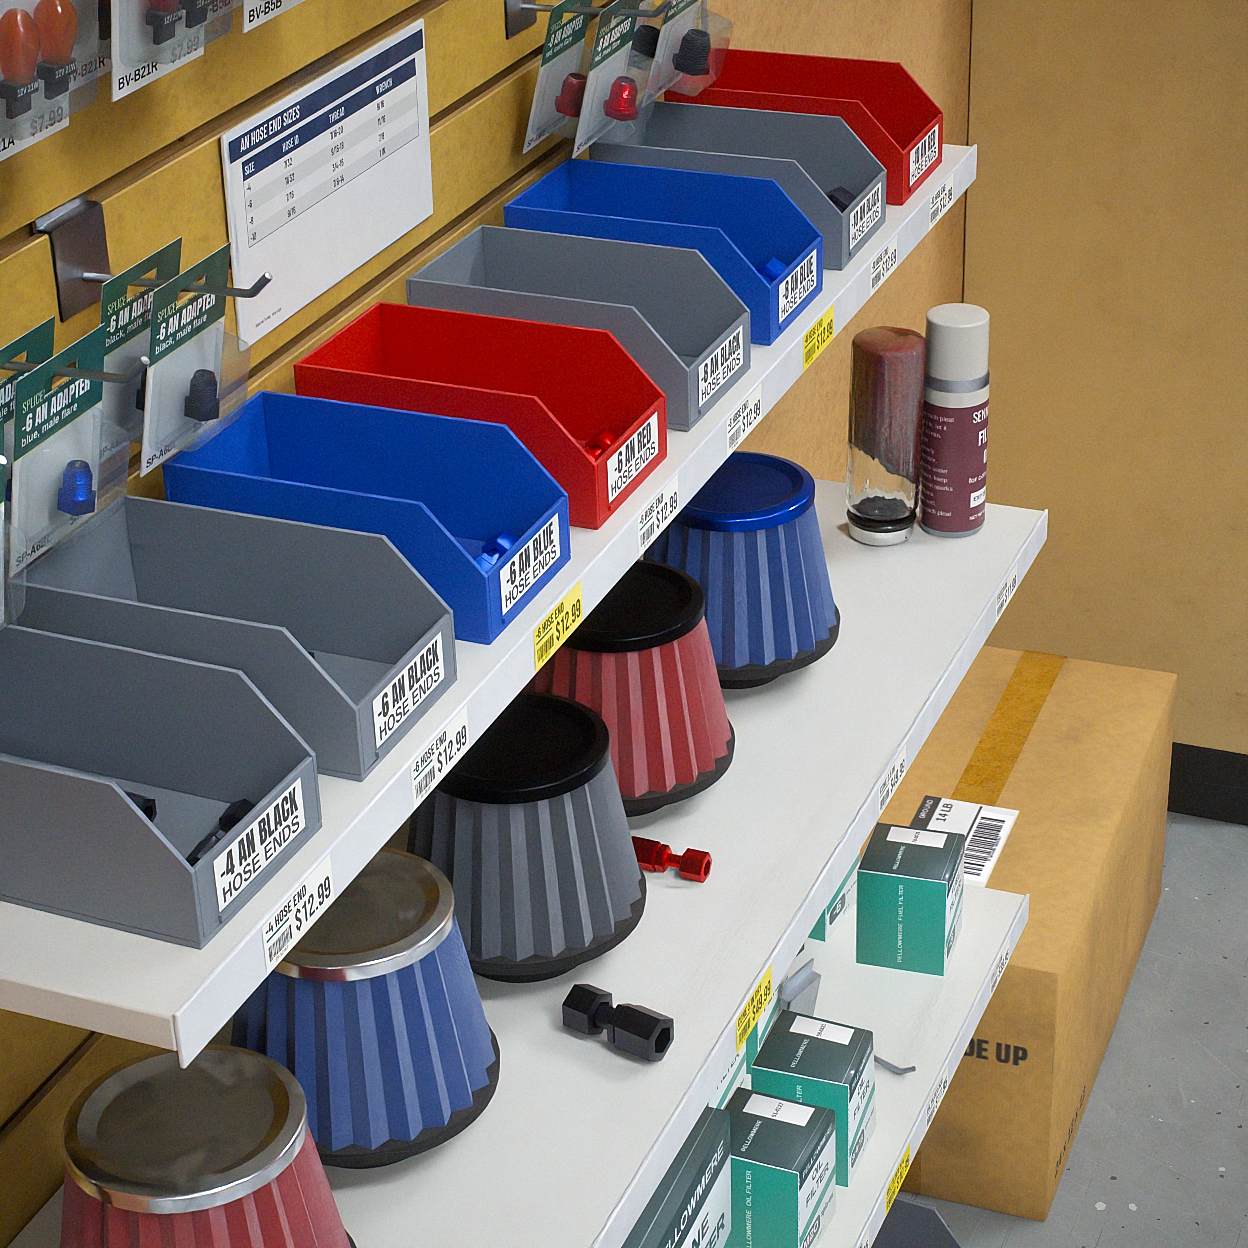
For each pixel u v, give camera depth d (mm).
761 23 2294
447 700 1307
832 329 1772
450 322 1570
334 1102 1408
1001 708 2912
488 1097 1458
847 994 2228
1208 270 2948
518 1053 1550
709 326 1666
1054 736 2856
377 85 1601
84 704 1230
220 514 1332
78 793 1110
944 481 2109
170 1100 1287
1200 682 3185
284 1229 1257
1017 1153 2589
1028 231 3010
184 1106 1283
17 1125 1416
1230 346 2979
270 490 1365
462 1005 1438
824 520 2169
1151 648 3190
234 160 1458
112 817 1108
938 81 2845
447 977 1428
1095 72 2897
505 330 1557
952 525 2125
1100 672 2979
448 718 1287
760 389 1650
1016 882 2610
